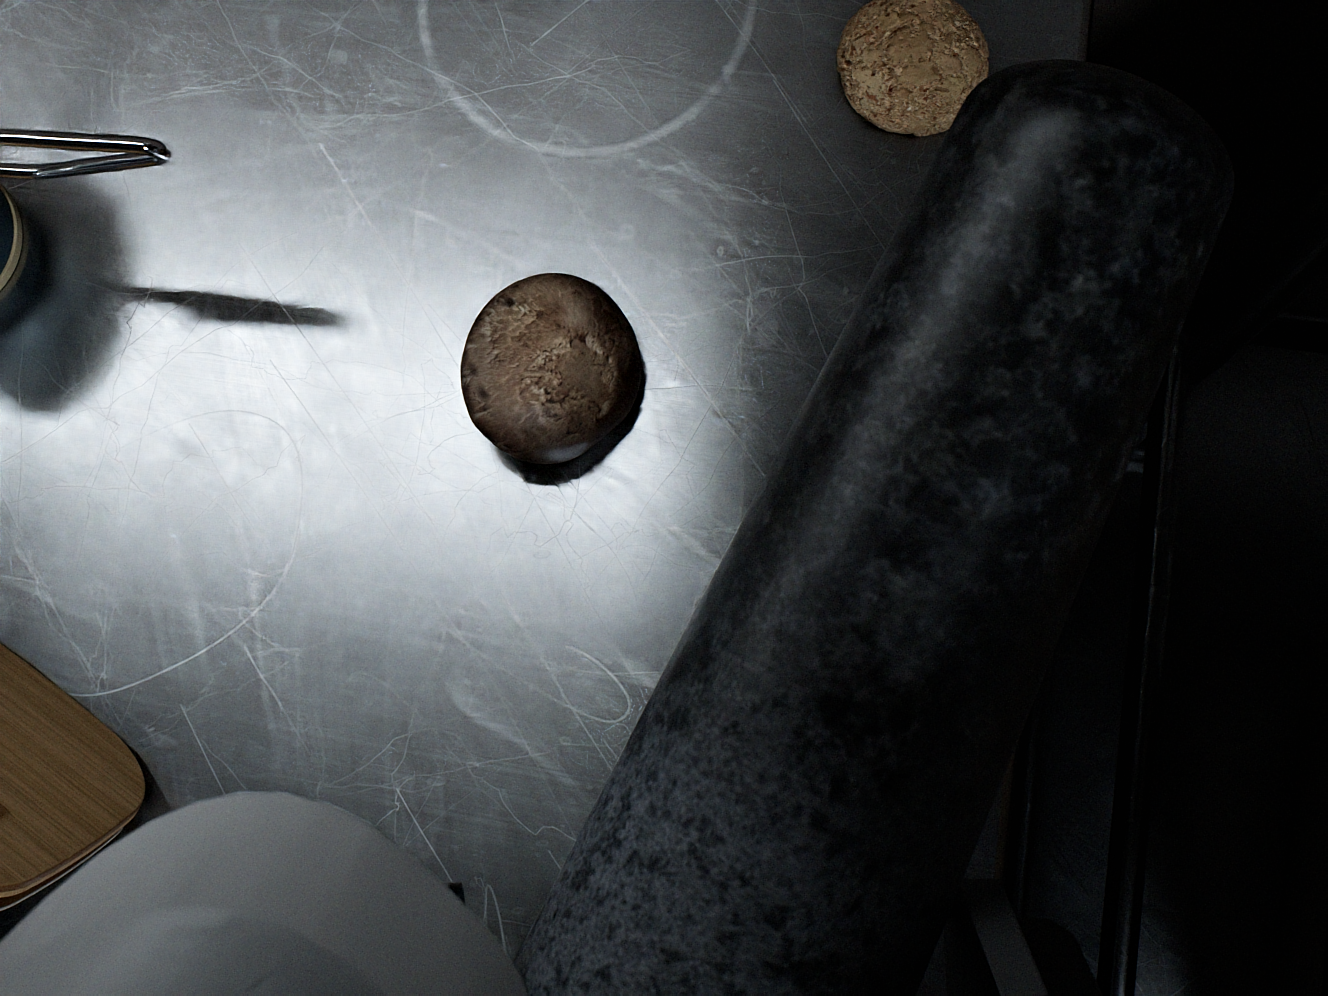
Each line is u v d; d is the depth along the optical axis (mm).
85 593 569
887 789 235
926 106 534
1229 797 825
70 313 590
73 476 578
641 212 558
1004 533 233
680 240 553
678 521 536
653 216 557
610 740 527
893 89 536
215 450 570
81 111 605
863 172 546
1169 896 821
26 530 578
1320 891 757
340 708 545
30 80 611
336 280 574
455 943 95
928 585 234
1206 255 238
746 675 242
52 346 589
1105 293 232
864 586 236
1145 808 830
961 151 243
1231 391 861
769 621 242
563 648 535
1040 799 1155
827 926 236
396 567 550
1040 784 1157
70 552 573
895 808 235
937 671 234
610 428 531
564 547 541
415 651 544
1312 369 855
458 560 547
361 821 100
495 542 546
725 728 242
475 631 541
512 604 541
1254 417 856
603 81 569
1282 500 846
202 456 571
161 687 558
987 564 233
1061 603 239
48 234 598
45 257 596
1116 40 726
